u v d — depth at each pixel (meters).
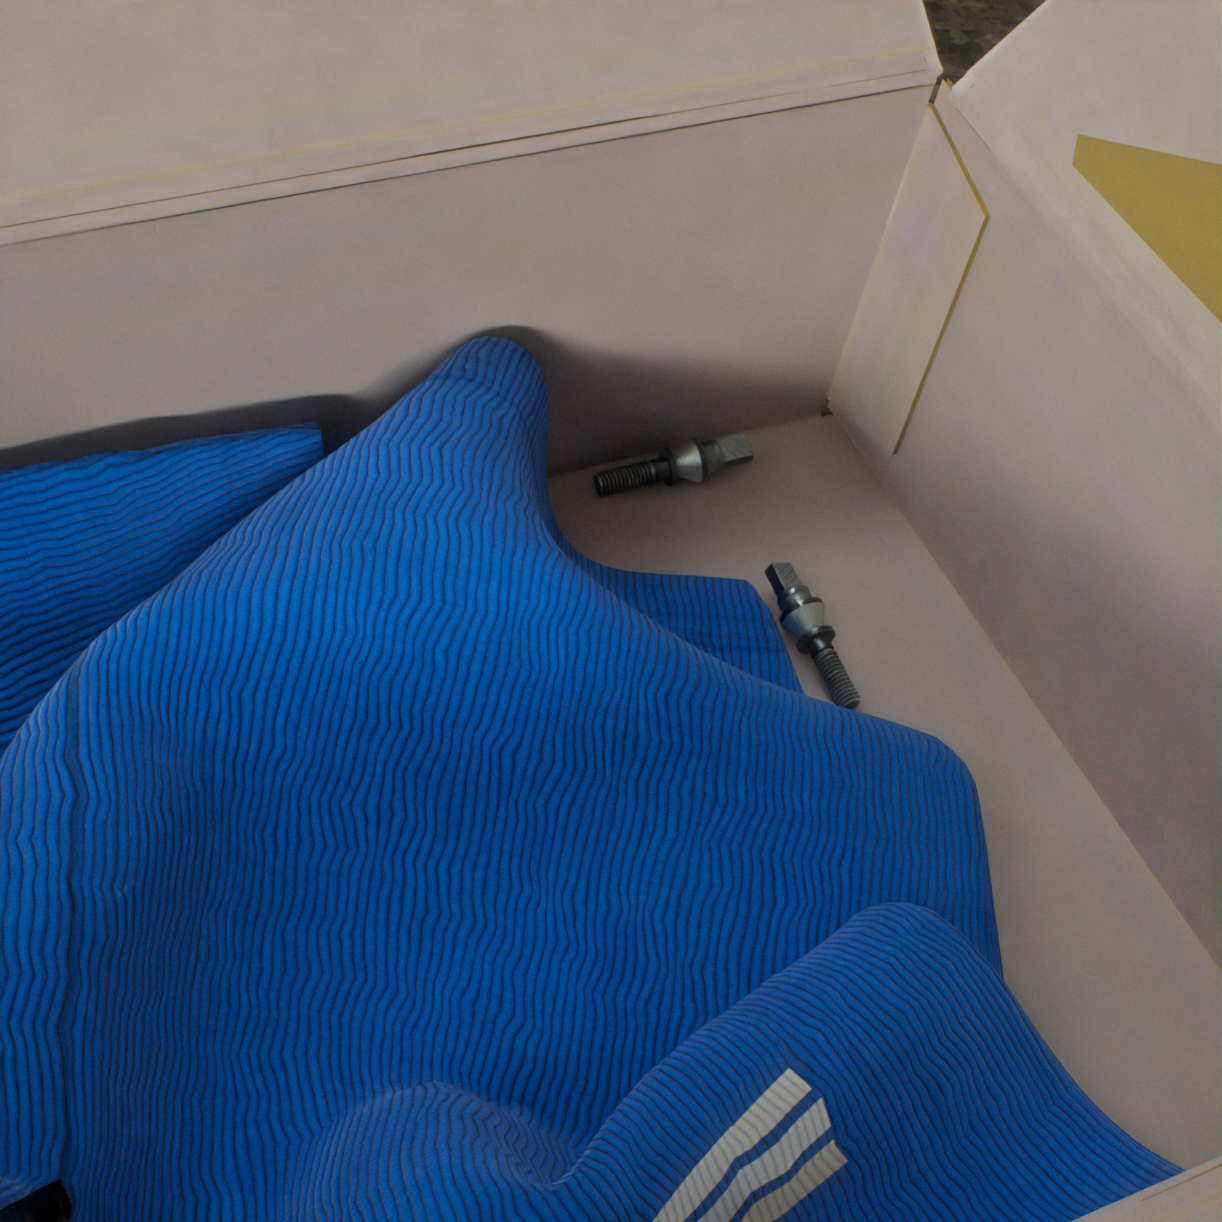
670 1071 0.393
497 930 0.435
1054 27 0.478
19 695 0.445
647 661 0.442
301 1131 0.406
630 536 0.529
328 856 0.434
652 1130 0.383
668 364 0.525
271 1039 0.414
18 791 0.401
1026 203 0.475
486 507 0.442
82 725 0.410
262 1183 0.400
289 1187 0.398
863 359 0.546
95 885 0.393
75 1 0.417
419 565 0.433
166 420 0.462
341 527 0.435
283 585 0.428
